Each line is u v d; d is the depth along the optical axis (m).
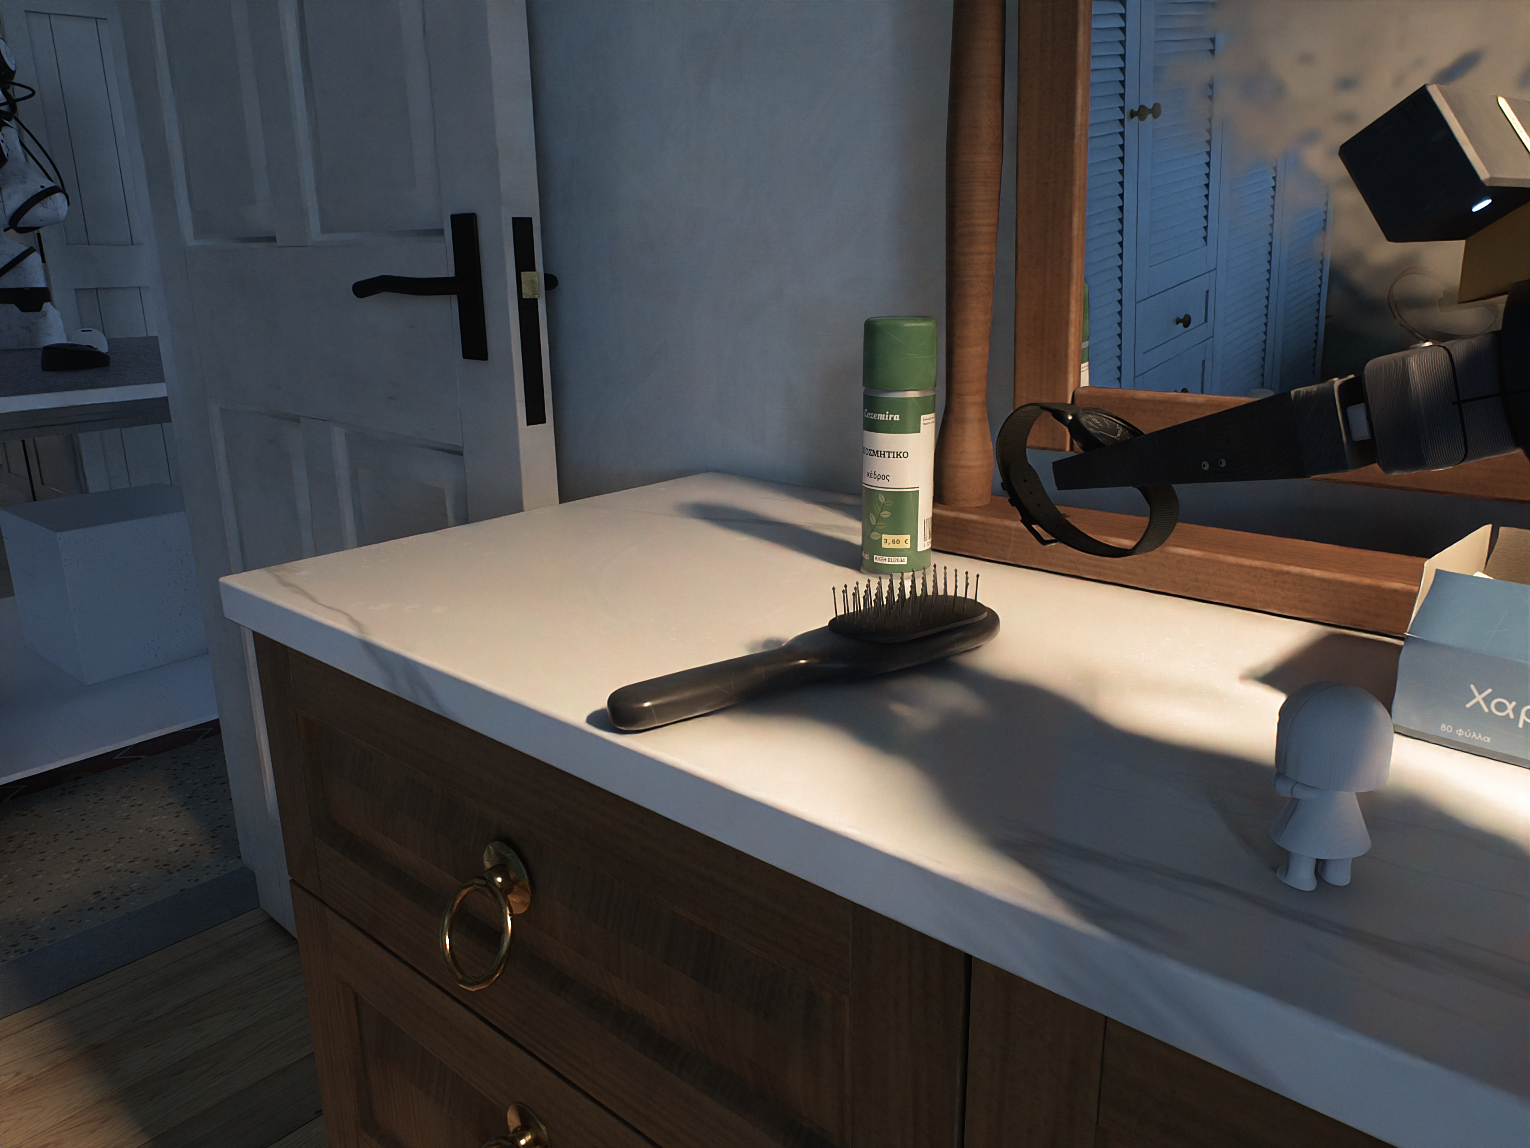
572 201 1.171
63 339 2.735
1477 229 0.311
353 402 1.278
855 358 0.973
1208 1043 0.333
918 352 0.690
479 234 1.038
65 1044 1.572
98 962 1.754
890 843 0.405
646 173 1.092
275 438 1.460
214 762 2.446
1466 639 0.462
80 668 2.257
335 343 1.278
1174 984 0.337
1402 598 0.597
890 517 0.718
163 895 1.937
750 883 0.476
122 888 1.960
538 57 1.158
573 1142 0.625
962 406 0.777
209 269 1.477
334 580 0.746
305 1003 1.651
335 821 0.762
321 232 1.268
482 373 1.083
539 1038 0.625
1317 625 0.629
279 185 1.292
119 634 2.287
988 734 0.495
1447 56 0.566
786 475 1.055
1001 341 0.876
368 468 1.295
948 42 0.852
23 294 2.632
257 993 1.675
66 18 3.382
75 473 3.712
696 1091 0.535
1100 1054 0.375
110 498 2.475
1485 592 0.458
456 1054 0.699
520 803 0.585
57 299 3.500
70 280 3.510
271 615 0.712
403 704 0.646
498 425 1.083
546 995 0.609
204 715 2.101
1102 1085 0.377
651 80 1.061
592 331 1.195
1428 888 0.372
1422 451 0.302
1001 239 0.858
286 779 0.783
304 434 1.384
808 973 0.464
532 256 1.038
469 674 0.574
